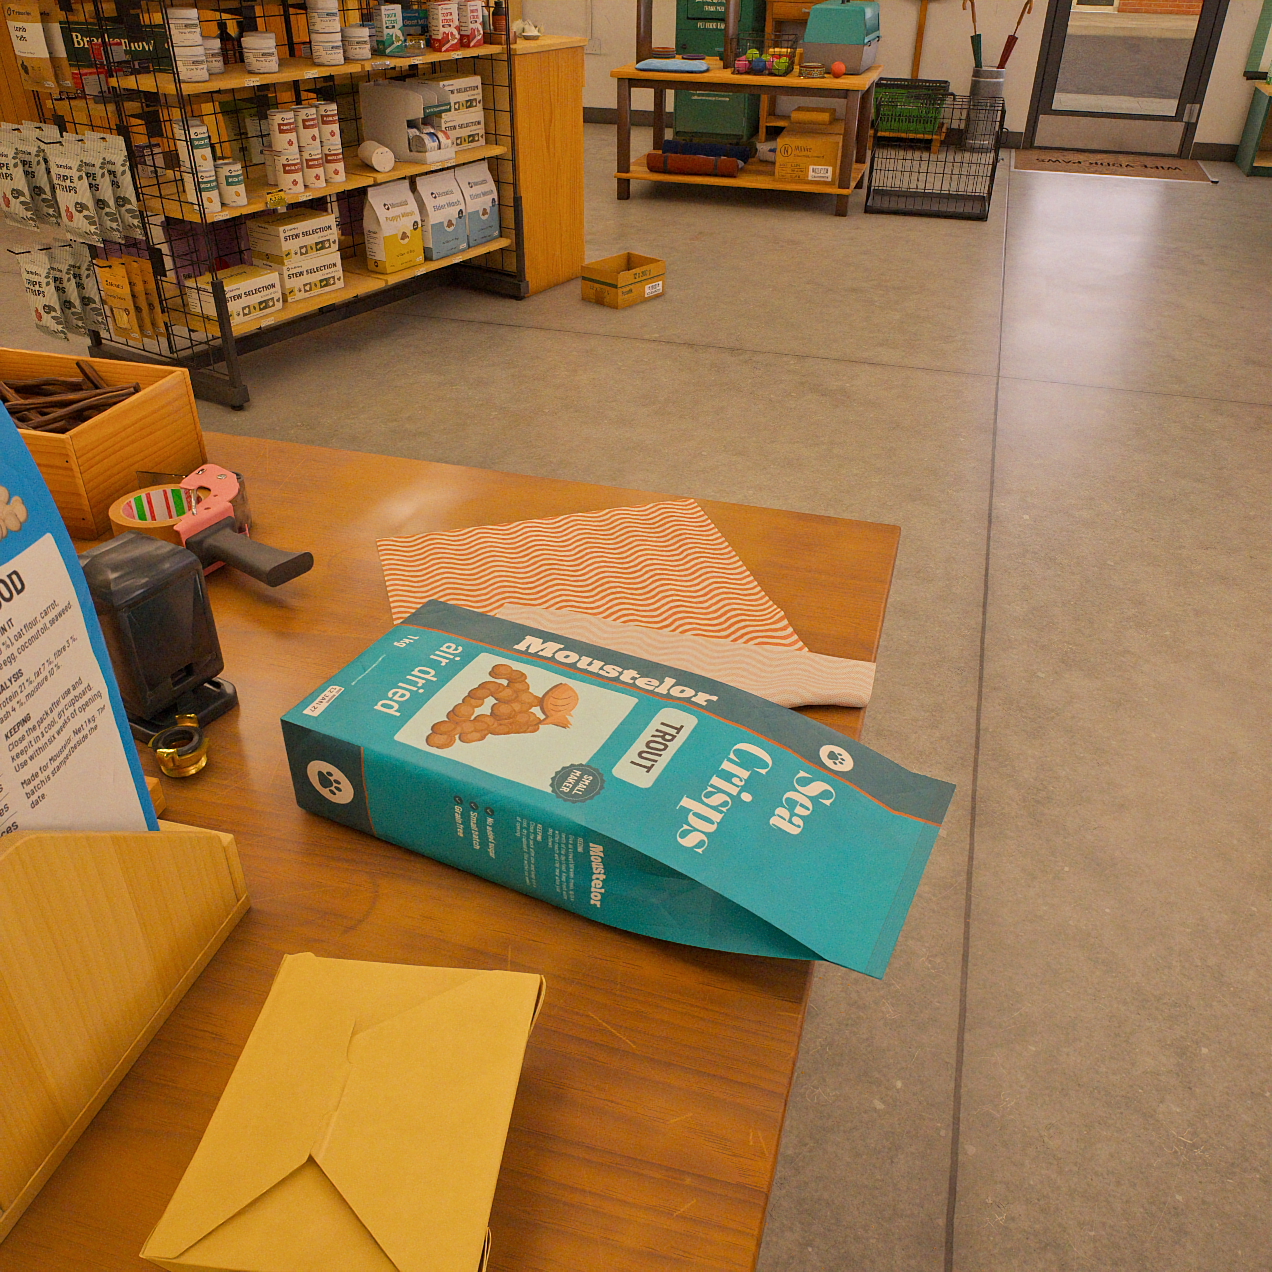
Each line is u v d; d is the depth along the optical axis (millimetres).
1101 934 1673
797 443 3193
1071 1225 1302
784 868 694
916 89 6862
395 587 1102
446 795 740
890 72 7173
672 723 777
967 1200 1326
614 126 7728
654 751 751
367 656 844
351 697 797
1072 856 1811
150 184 3411
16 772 555
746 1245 566
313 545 1174
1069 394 3546
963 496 2918
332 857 791
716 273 4663
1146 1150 1382
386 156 3591
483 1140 545
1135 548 2692
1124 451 3176
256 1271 493
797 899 680
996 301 4380
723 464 3066
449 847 764
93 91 3252
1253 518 2834
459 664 830
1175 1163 1368
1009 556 2650
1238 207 5844
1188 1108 1432
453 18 3645
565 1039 667
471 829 743
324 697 799
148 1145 607
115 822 637
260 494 1273
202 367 3358
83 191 2953
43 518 564
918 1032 1523
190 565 874
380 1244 501
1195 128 6877
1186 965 1626
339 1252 502
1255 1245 1285
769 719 795
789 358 3795
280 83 3592
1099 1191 1337
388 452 3104
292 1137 543
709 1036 670
